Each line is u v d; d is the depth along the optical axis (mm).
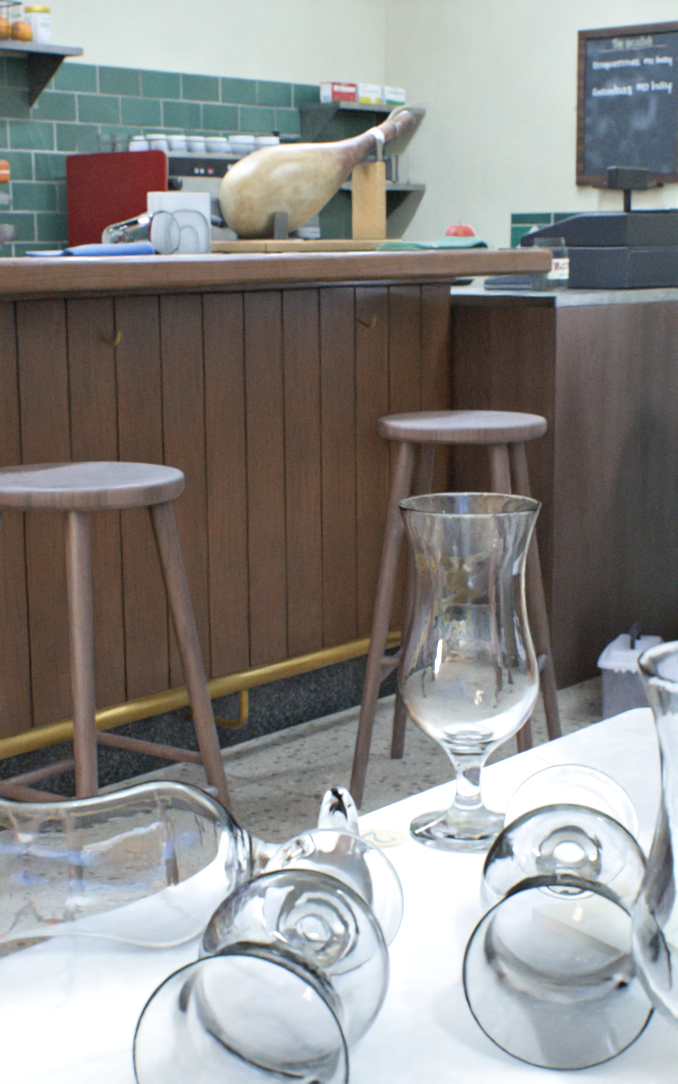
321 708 3996
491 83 6828
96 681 3467
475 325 4194
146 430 3496
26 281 2851
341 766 3633
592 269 4458
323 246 3808
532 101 6717
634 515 4406
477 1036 751
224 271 3197
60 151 5913
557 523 4139
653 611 4533
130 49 6100
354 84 6763
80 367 3346
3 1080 715
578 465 4182
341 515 3989
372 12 7055
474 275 3791
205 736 2671
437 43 6968
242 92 6541
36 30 5602
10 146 5750
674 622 4624
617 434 4301
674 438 4517
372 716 3336
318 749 3754
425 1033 754
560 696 4173
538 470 4135
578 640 4268
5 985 807
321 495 3931
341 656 3751
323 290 3856
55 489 2430
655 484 4469
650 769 1126
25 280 2850
